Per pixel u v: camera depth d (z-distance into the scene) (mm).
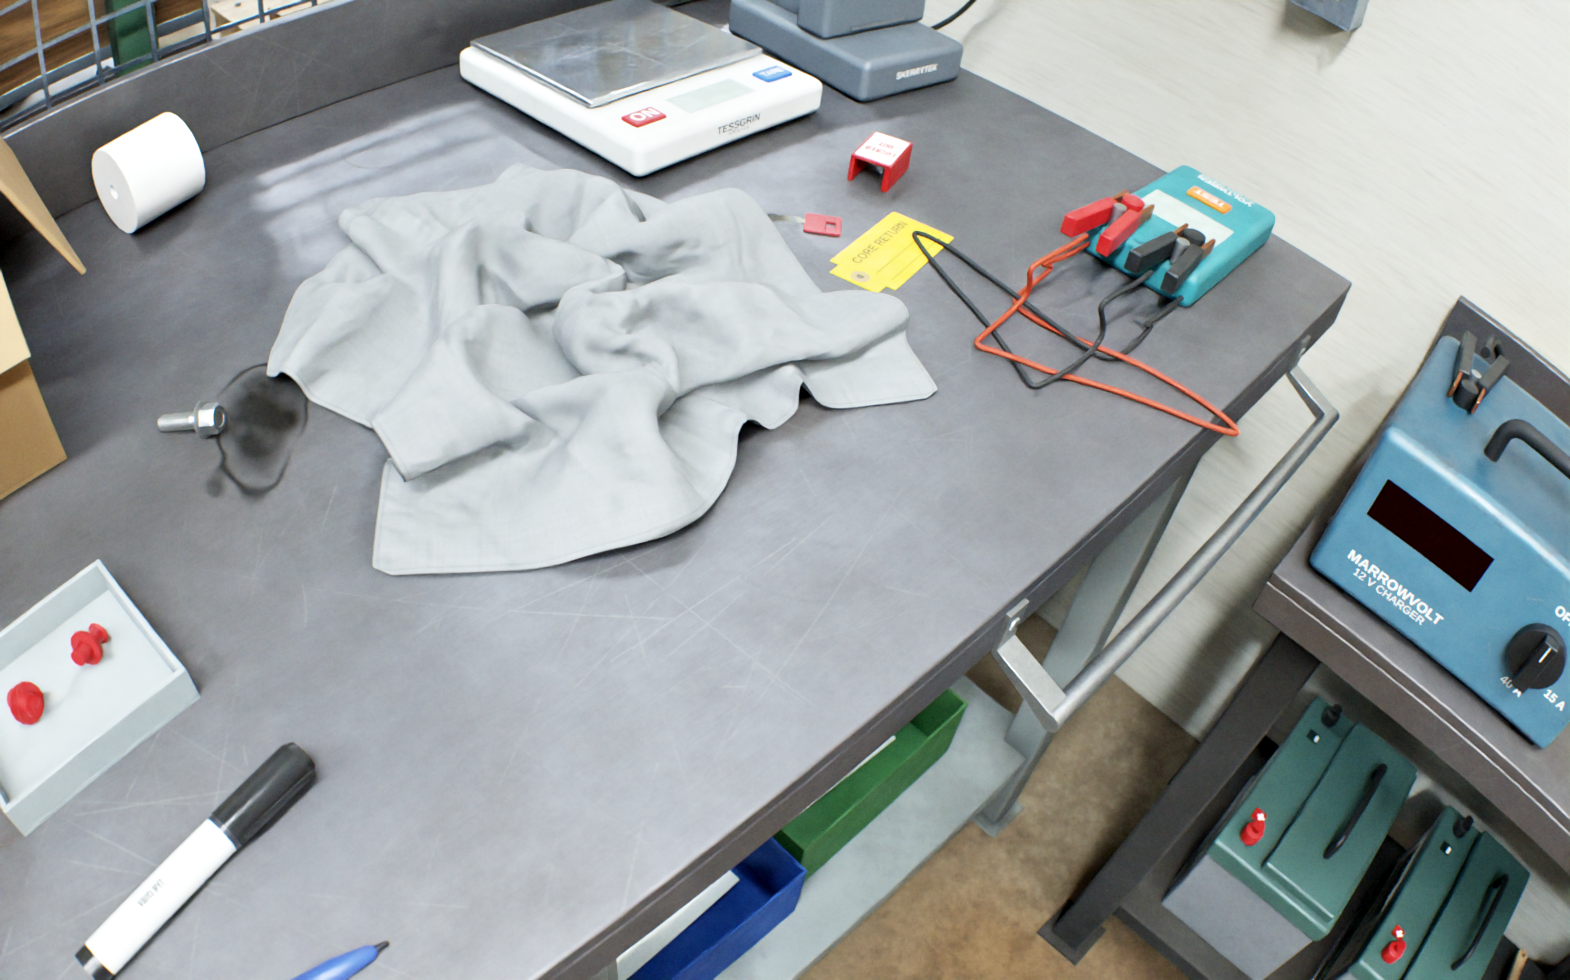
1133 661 1568
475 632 475
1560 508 614
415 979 361
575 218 654
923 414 607
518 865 399
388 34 821
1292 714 1371
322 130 792
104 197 671
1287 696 853
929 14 1298
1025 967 1266
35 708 397
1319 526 793
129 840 379
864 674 479
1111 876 1150
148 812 389
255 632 460
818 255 712
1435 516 644
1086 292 716
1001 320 669
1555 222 815
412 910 380
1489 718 667
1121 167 862
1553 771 632
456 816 411
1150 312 708
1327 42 931
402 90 848
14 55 691
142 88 685
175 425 535
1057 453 595
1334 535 717
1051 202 801
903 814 1217
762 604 502
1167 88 1106
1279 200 1069
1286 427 1195
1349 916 1158
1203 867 1085
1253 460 1253
